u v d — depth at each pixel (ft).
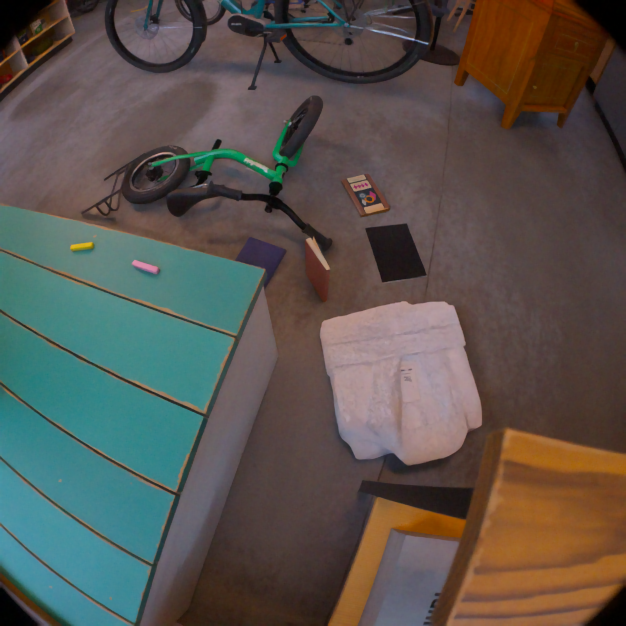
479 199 4.147
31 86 6.240
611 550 0.490
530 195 4.253
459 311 3.501
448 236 3.878
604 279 3.739
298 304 3.505
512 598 0.479
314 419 3.069
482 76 4.694
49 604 1.166
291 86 5.117
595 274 3.763
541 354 3.316
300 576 2.496
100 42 6.984
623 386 3.140
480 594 0.492
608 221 4.197
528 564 0.509
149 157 4.129
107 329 1.897
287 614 2.333
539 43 3.226
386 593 1.457
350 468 2.898
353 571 1.831
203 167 3.892
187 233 3.844
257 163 3.786
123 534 1.441
